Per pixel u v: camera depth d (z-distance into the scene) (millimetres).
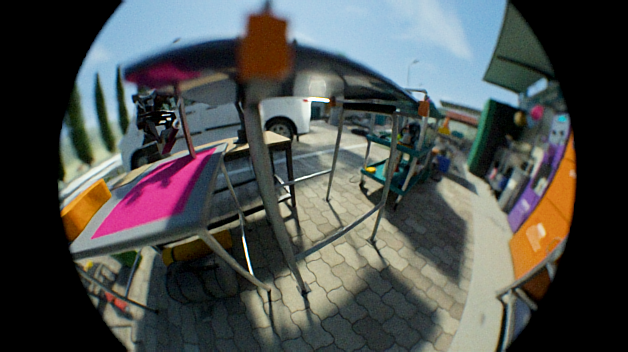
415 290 374
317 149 2373
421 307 284
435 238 630
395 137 445
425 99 296
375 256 607
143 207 100
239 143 677
